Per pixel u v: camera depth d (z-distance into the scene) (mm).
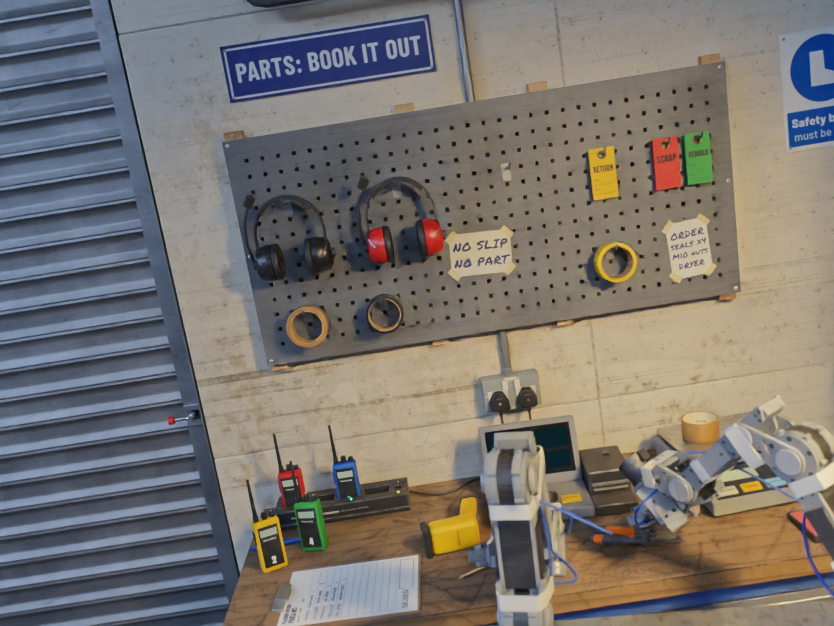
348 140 1940
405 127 1937
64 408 2210
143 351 2167
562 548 1509
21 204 2088
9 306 2140
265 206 1905
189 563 2310
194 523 2292
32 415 2211
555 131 1946
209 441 2163
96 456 2242
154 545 2302
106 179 2077
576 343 2112
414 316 2038
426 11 1925
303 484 2075
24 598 2331
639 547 1720
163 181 1999
